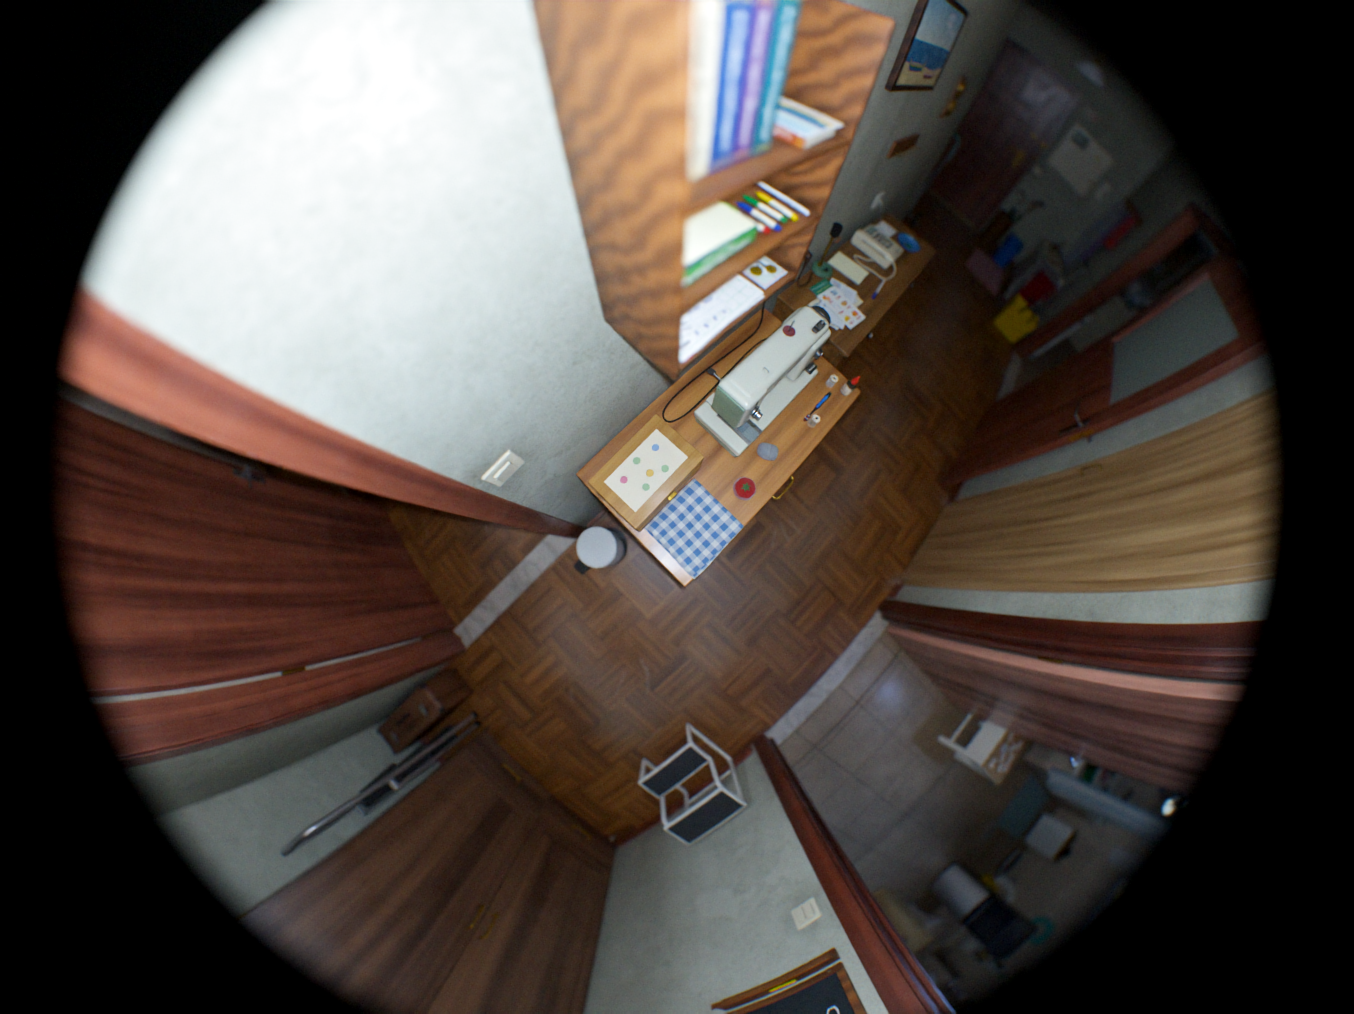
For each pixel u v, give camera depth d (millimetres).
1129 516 483
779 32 139
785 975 246
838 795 1404
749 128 242
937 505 1767
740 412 799
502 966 316
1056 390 1123
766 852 778
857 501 1779
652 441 928
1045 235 1705
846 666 1590
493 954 349
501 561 1723
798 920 426
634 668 1610
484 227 295
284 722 482
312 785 640
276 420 226
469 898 528
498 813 1015
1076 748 524
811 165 384
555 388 657
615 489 902
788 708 1550
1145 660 249
